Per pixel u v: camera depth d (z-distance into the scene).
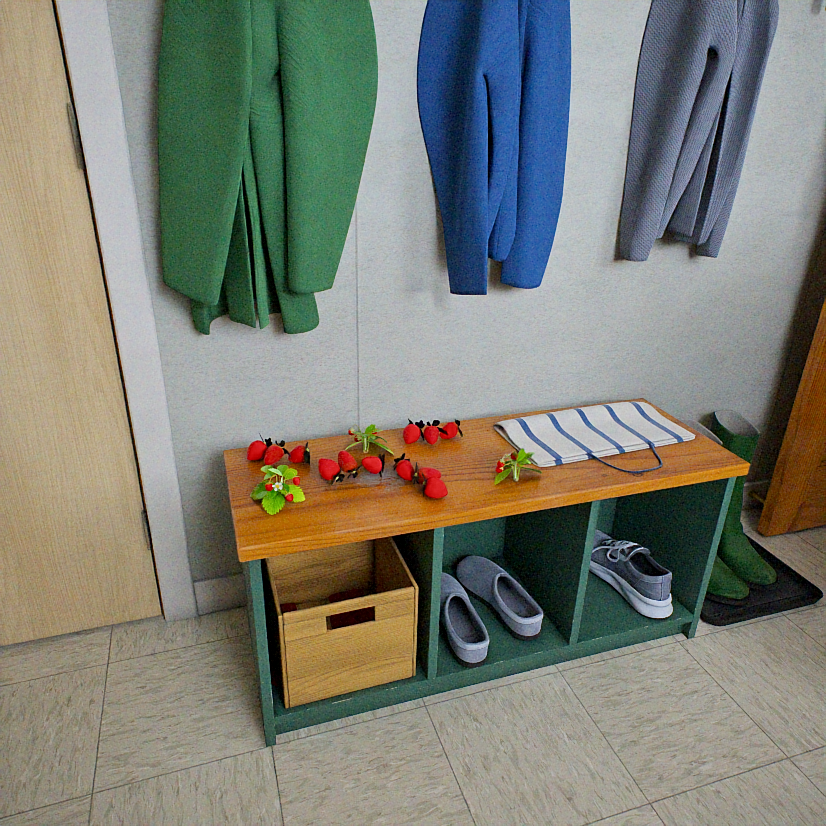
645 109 1.368
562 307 1.521
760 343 1.760
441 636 1.397
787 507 1.833
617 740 1.257
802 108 1.505
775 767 1.215
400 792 1.152
